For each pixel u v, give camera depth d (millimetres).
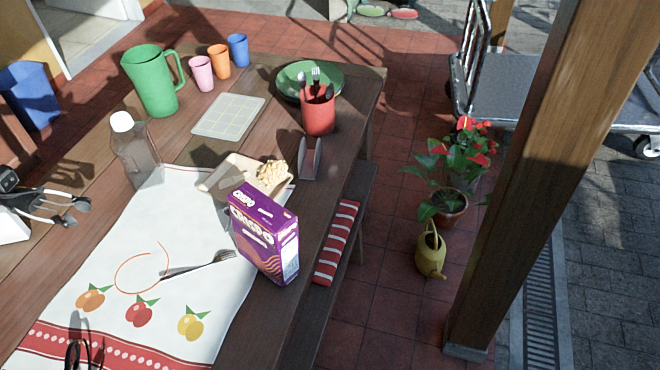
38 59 2830
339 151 1364
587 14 695
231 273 1069
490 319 1413
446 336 1622
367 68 1688
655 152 2287
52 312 1011
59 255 1124
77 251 1131
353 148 1372
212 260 1097
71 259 1114
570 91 793
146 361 926
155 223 1186
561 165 913
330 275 1377
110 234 1164
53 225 1196
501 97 2309
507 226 1087
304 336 1275
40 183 1307
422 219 1766
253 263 1058
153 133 1455
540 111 839
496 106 2256
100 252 1124
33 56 2793
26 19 2702
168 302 1020
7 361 934
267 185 1260
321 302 1349
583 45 730
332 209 1202
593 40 720
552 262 1939
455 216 1967
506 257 1172
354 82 1625
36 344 959
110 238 1154
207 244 1132
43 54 2858
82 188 1287
